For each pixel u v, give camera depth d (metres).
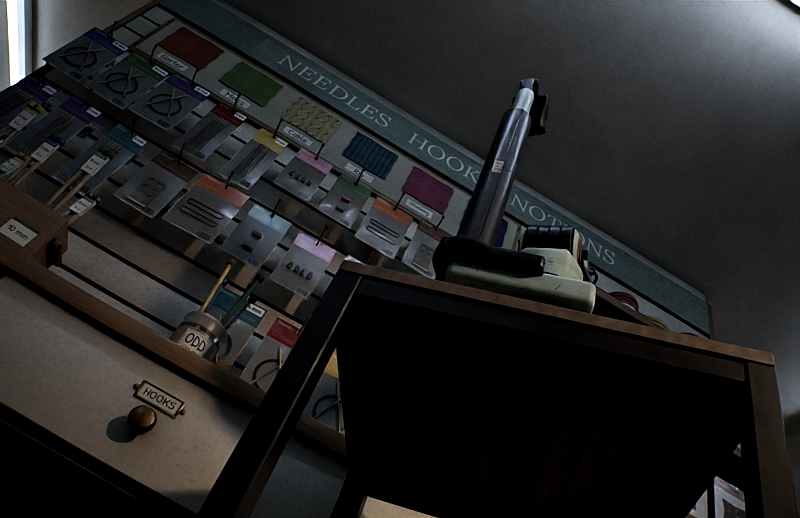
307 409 1.212
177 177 1.422
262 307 1.396
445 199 1.897
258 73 1.872
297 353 0.476
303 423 0.838
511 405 0.601
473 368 0.581
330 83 2.021
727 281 2.222
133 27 1.783
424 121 2.170
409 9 1.924
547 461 0.645
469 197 1.962
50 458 0.730
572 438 0.606
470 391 0.606
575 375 0.544
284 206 1.613
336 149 1.821
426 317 0.519
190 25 1.915
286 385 0.453
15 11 2.298
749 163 1.910
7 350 0.735
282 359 1.240
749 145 1.872
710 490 1.457
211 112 1.592
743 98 1.786
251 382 1.174
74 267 1.256
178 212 1.349
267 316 1.388
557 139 2.061
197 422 0.789
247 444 0.416
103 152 1.107
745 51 1.698
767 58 1.691
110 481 0.718
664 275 2.250
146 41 1.747
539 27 1.840
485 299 0.521
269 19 2.093
